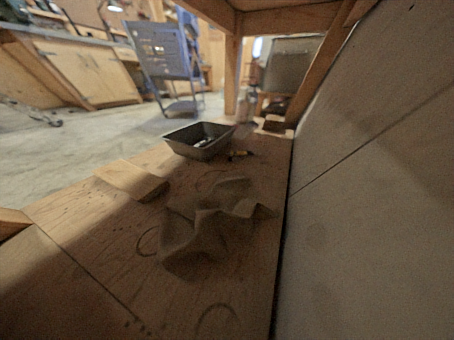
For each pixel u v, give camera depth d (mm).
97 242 229
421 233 78
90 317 159
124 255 214
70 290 178
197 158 433
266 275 198
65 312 162
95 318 159
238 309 169
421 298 67
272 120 686
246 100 701
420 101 115
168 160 454
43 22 1238
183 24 868
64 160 714
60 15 1365
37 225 251
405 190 95
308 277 147
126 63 2070
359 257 105
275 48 718
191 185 355
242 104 720
